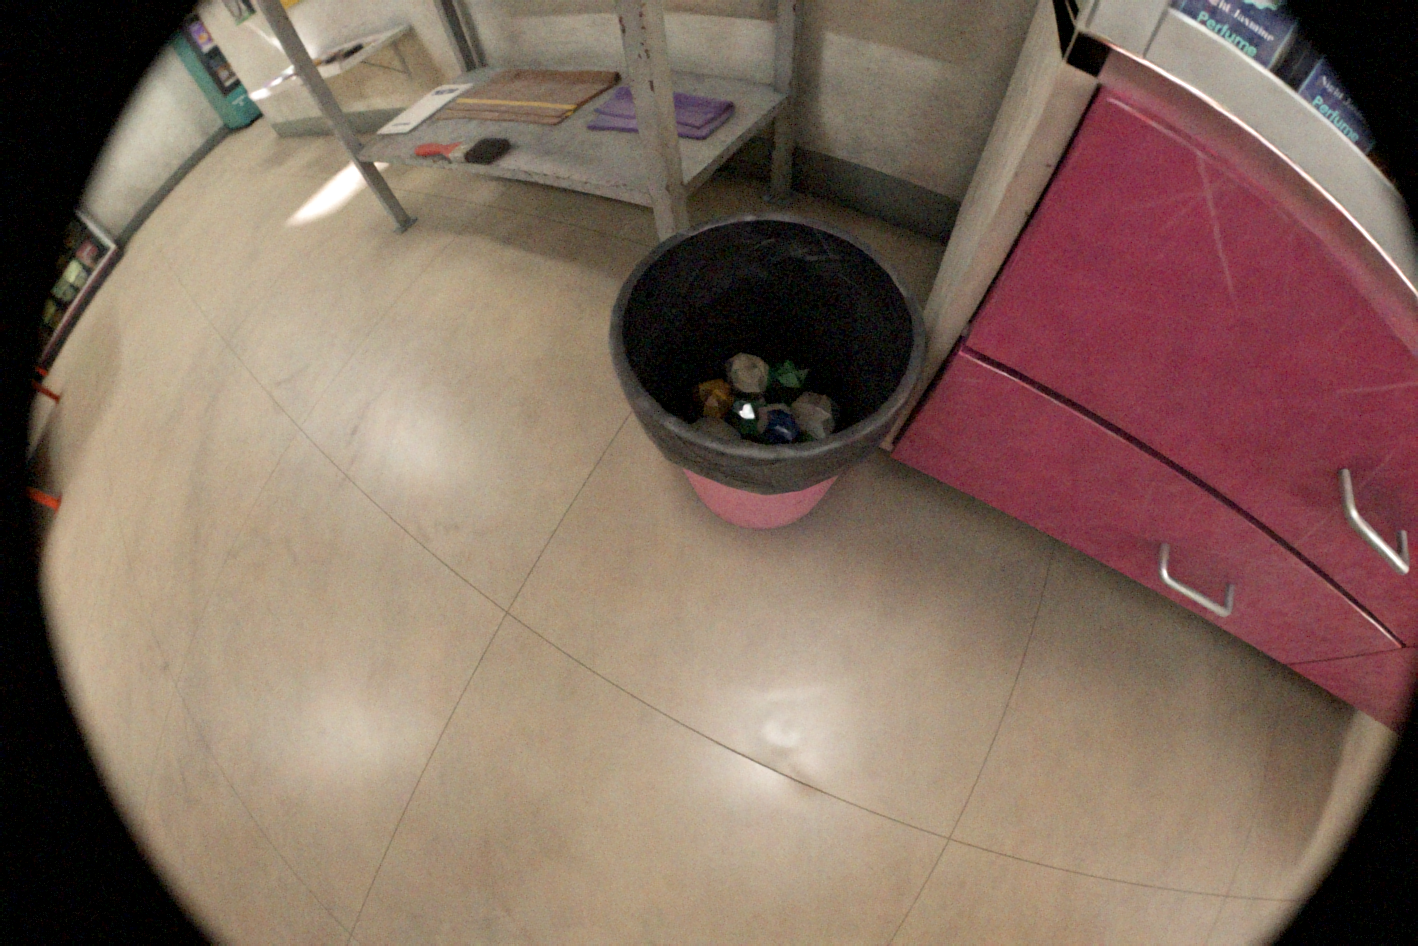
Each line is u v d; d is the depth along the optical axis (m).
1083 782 0.406
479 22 0.628
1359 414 0.118
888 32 0.454
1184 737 0.408
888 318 0.356
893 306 0.343
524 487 0.568
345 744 0.427
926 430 0.384
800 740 0.452
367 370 0.655
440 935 0.334
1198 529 0.277
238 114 1.491
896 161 0.638
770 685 0.476
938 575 0.518
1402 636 0.158
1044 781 0.413
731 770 0.440
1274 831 0.310
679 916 0.370
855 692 0.470
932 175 0.628
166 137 1.262
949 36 0.420
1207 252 0.135
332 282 0.762
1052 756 0.424
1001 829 0.395
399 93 0.884
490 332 0.671
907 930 0.353
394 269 0.755
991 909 0.353
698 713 0.465
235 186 1.162
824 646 0.491
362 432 0.607
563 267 0.721
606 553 0.535
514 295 0.700
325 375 0.658
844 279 0.382
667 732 0.456
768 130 0.692
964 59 0.439
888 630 0.496
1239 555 0.265
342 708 0.446
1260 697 0.408
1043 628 0.487
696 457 0.298
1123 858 0.354
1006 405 0.304
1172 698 0.433
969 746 0.439
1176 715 0.422
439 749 0.437
